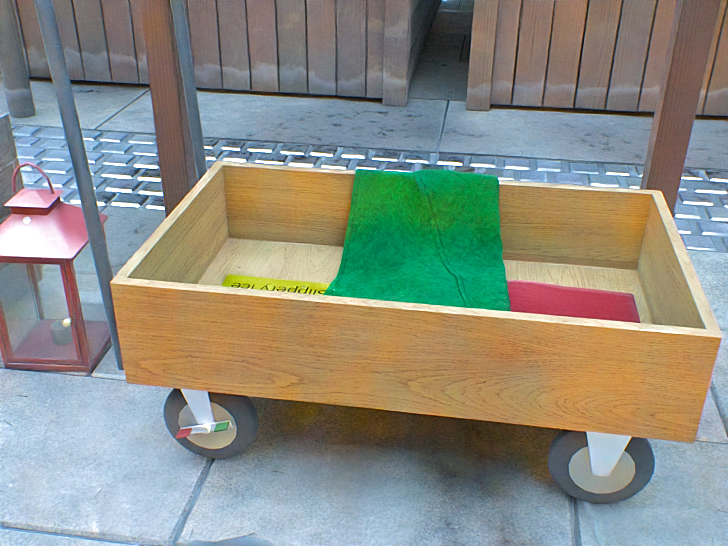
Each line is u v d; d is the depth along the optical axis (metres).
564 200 1.529
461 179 1.533
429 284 1.456
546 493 1.329
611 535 1.253
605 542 1.240
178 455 1.397
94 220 1.164
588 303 1.449
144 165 2.580
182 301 1.181
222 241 1.640
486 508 1.298
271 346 1.195
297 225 1.639
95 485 1.333
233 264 1.576
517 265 1.587
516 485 1.344
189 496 1.313
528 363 1.142
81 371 1.603
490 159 2.663
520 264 1.591
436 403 1.199
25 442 1.423
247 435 1.343
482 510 1.294
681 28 1.426
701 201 2.379
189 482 1.340
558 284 1.523
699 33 1.425
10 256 1.478
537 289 1.469
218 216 1.601
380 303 1.141
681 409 1.140
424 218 1.557
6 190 1.694
